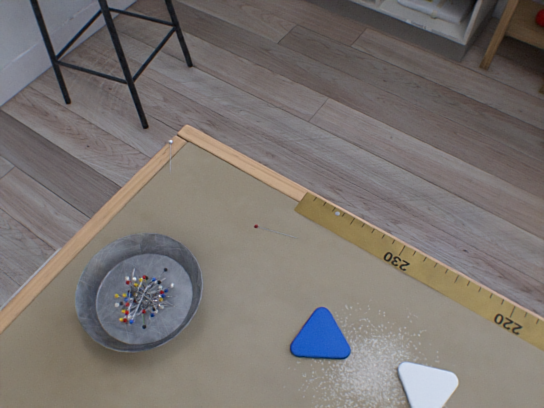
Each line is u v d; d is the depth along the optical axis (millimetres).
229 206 447
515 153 1588
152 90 1782
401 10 1805
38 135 1684
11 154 1642
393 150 1606
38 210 1519
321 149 1616
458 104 1709
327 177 1555
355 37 1907
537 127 1646
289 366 370
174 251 402
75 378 369
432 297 396
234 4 2038
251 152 1616
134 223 440
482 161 1574
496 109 1694
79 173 1591
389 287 402
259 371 369
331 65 1827
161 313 382
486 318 385
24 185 1572
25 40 1729
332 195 1519
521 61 1819
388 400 355
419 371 360
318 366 370
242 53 1874
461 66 1811
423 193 1514
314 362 371
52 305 400
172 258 407
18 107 1759
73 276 414
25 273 1403
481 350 372
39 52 1790
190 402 358
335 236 428
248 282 407
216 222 439
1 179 1587
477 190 1515
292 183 459
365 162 1583
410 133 1643
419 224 1456
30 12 1688
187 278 398
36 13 1424
